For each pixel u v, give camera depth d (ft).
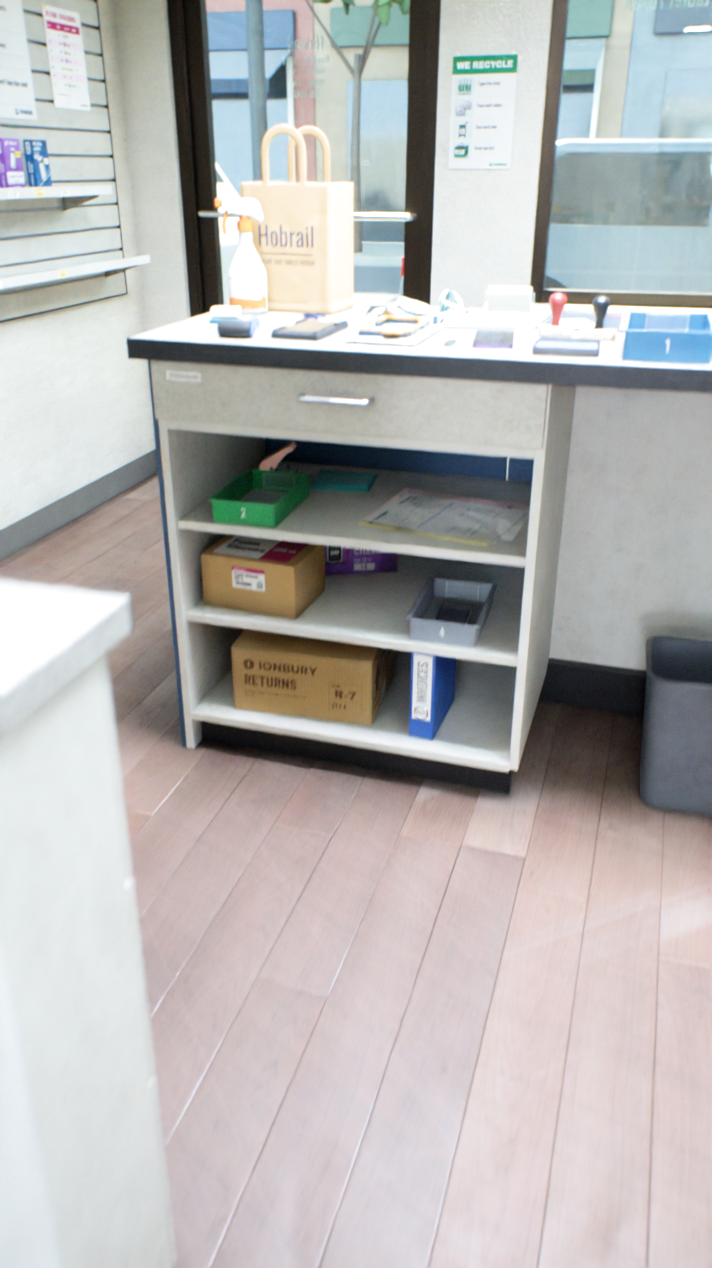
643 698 7.740
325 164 6.866
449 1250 4.006
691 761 6.449
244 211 6.620
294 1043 4.918
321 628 6.683
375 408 5.774
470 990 5.229
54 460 11.594
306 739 7.179
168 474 6.449
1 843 2.224
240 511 6.484
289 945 5.526
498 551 6.083
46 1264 1.811
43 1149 2.592
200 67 11.770
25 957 2.382
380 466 7.704
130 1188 3.149
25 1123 1.710
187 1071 4.772
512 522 6.522
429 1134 4.467
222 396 6.038
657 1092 4.672
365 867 6.133
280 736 7.240
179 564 6.729
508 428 5.586
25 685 2.173
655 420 6.929
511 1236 4.057
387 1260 3.970
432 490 7.223
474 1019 5.054
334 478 7.435
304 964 5.396
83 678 2.462
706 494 7.033
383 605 7.032
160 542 11.401
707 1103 4.623
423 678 6.686
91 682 2.501
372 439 5.921
